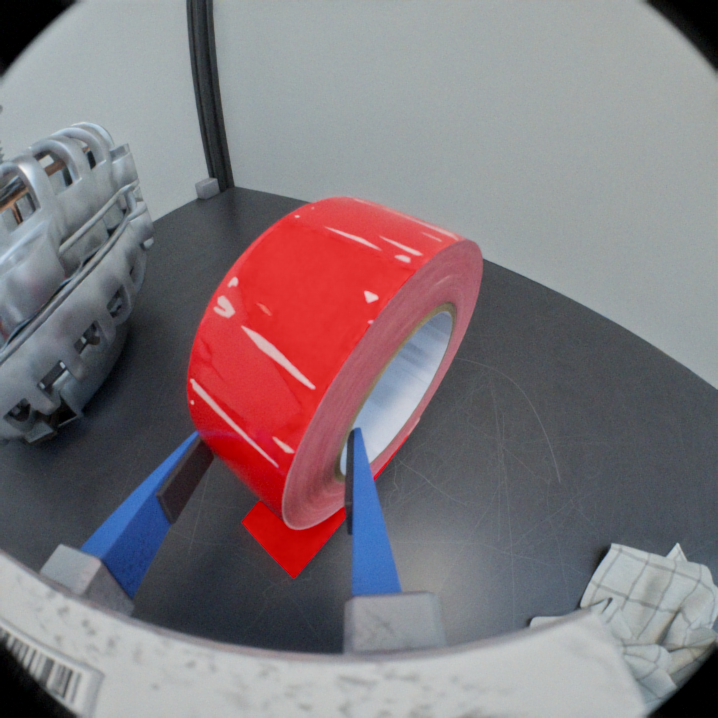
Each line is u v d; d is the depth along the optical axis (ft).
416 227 0.242
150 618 0.392
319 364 0.190
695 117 0.349
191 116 1.223
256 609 0.437
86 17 0.426
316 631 0.419
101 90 0.760
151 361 0.789
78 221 0.428
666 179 0.531
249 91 1.114
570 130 0.637
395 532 0.538
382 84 0.847
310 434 0.198
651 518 0.493
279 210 1.349
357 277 0.203
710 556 0.379
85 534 0.473
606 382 0.747
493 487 0.587
